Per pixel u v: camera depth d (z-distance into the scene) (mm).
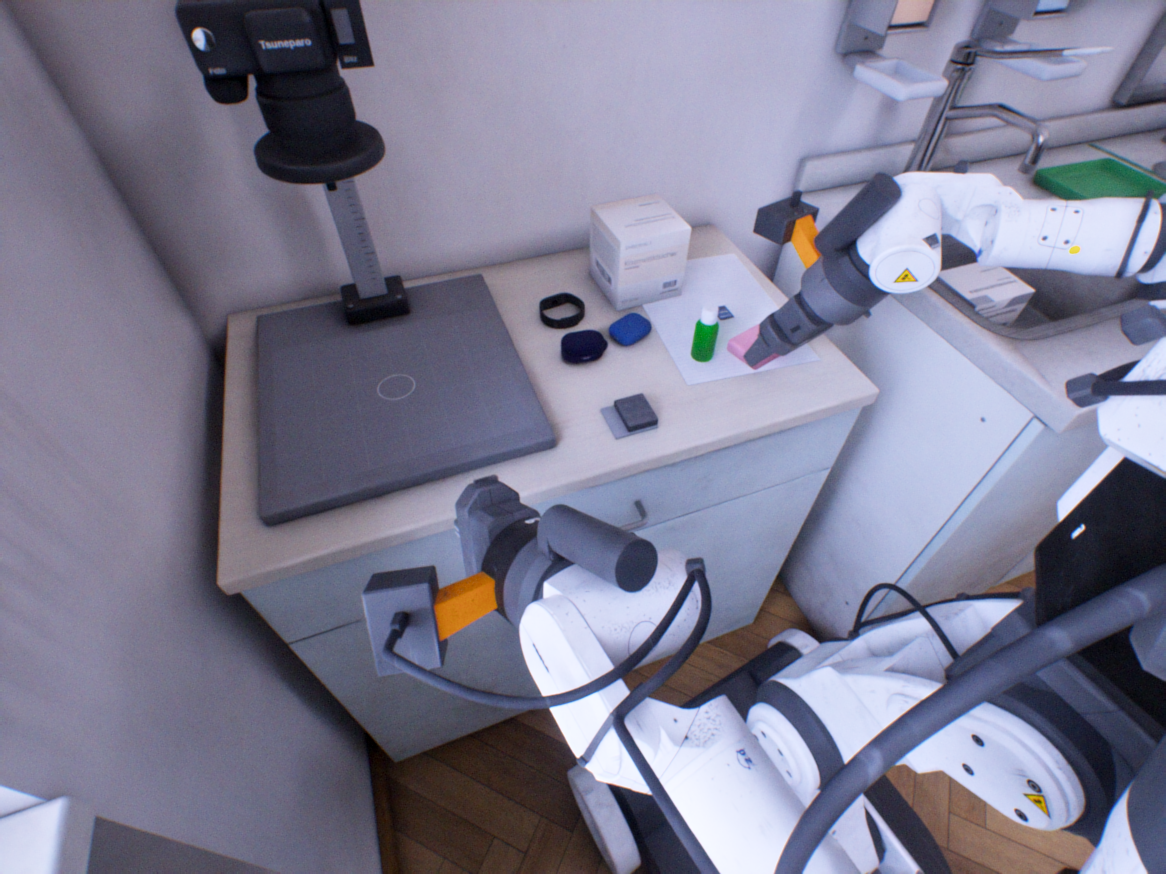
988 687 123
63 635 441
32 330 503
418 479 693
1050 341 847
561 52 827
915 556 1085
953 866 1172
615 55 856
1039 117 1250
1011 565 1345
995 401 852
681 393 816
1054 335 856
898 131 1140
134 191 760
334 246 902
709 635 1356
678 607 372
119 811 450
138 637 535
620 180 999
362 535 655
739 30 895
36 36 631
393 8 724
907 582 1126
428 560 737
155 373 717
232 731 664
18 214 529
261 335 845
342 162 520
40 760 389
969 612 592
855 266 660
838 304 692
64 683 429
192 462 753
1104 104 1294
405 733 1107
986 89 1146
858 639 731
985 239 620
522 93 846
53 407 503
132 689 506
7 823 372
